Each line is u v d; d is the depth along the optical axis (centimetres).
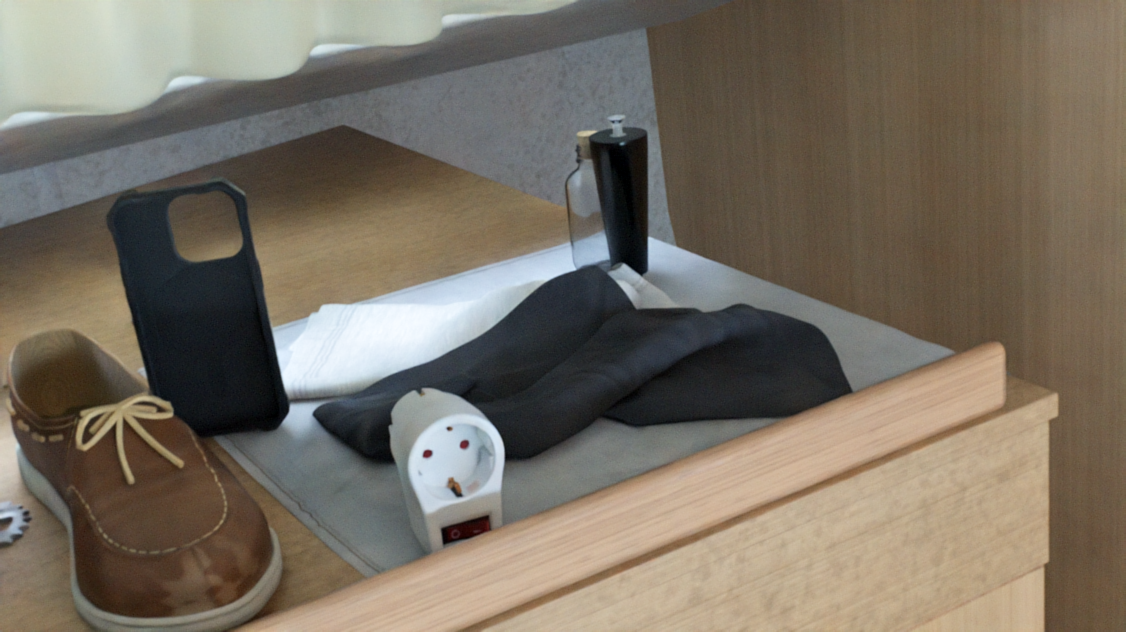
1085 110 143.4
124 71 98.9
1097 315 148.6
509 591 74.6
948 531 89.5
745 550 81.7
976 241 159.5
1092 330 149.6
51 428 85.3
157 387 96.2
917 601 89.5
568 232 127.6
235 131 161.6
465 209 136.3
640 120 200.5
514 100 186.1
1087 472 154.9
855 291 177.8
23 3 97.3
